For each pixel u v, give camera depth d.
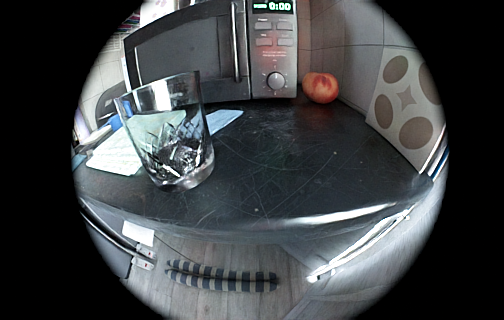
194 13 0.181
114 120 0.279
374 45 0.170
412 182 0.099
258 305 0.504
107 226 0.265
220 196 0.112
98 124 0.360
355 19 0.186
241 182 0.125
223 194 0.114
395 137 0.155
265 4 0.180
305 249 0.188
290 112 0.268
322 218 0.092
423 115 0.097
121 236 0.293
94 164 0.138
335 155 0.151
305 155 0.154
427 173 0.103
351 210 0.093
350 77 0.290
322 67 0.443
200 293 0.540
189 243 0.177
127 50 0.194
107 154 0.155
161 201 0.105
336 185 0.115
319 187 0.115
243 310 0.475
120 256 0.490
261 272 0.334
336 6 0.227
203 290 0.561
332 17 0.272
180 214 0.096
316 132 0.197
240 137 0.192
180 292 0.515
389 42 0.128
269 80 0.263
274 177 0.129
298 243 0.165
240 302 0.519
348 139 0.180
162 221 0.094
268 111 0.275
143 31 0.178
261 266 0.265
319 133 0.195
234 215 0.098
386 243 0.232
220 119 0.232
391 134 0.164
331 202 0.101
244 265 0.258
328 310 0.227
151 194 0.110
